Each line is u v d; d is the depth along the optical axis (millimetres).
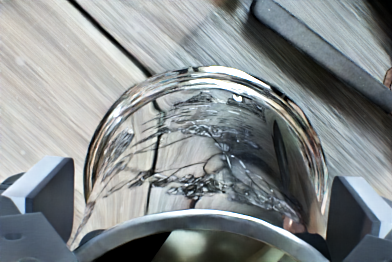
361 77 221
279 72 236
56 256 76
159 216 122
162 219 122
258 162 166
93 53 235
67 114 242
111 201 151
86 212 168
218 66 234
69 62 236
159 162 161
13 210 105
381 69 235
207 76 231
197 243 245
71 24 232
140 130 201
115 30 233
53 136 245
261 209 137
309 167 235
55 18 231
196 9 230
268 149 182
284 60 234
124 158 181
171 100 221
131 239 123
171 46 234
